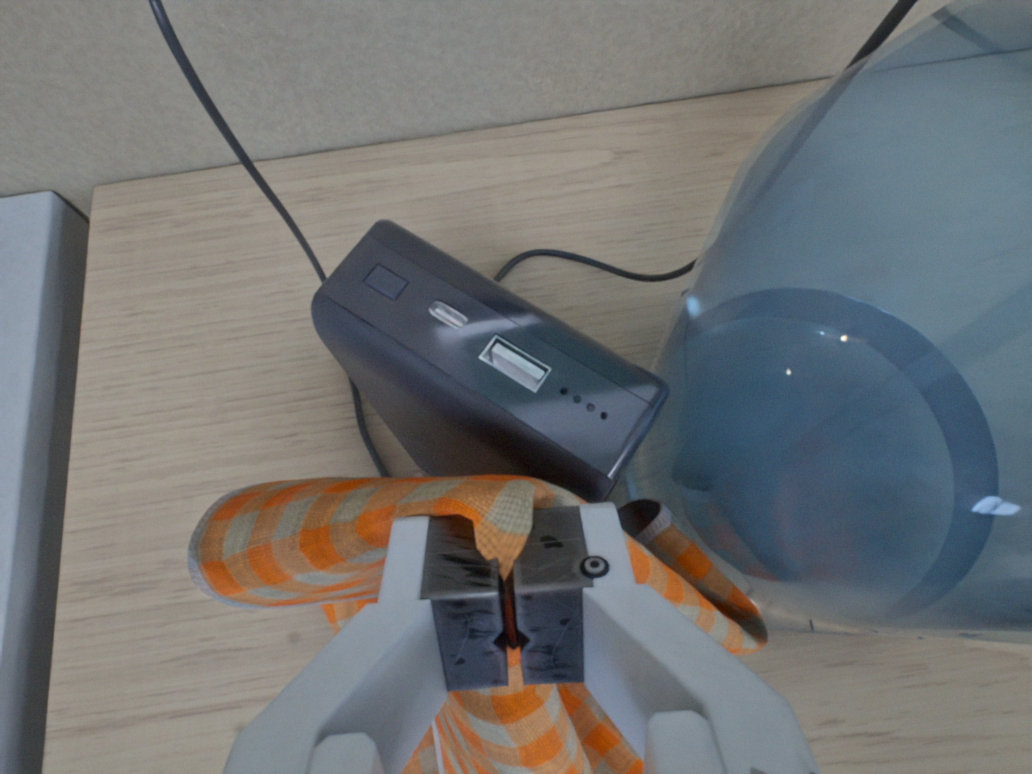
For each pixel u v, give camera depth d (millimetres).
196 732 242
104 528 269
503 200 316
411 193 319
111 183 328
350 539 101
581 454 117
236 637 252
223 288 305
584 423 119
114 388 290
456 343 125
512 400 121
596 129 328
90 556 265
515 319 127
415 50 285
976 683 237
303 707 63
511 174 321
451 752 171
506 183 319
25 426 286
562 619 78
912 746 231
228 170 328
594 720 234
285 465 275
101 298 306
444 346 125
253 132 315
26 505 279
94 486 275
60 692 248
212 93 291
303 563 112
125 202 324
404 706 74
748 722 58
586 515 86
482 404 121
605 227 308
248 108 301
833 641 244
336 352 142
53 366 309
